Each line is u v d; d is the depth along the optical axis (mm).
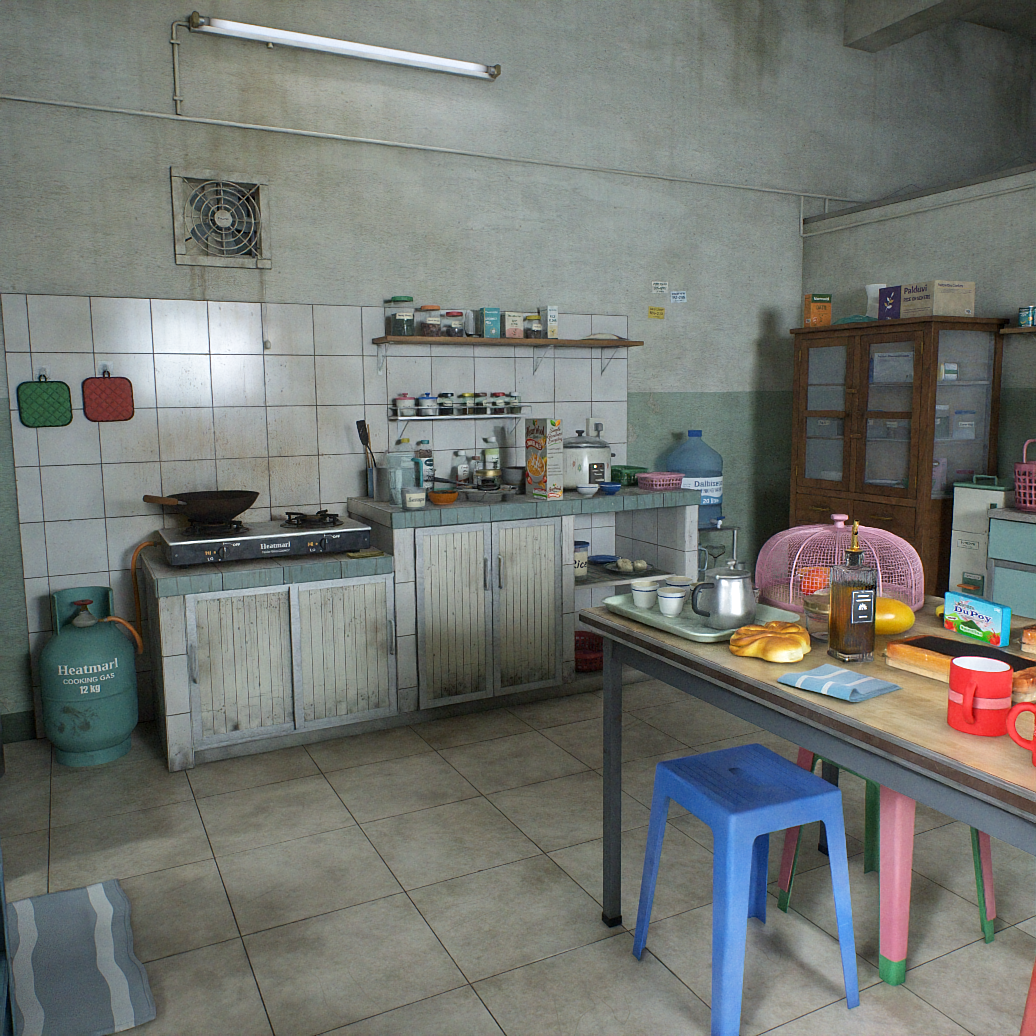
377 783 2867
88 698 2969
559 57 3929
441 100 3707
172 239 3300
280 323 3501
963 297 3635
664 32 4157
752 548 4744
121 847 2475
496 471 3520
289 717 3152
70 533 3245
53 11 3053
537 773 2930
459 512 3312
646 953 1983
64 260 3149
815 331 3978
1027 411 3649
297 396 3562
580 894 2219
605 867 2078
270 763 3032
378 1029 1753
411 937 2050
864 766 1373
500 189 3869
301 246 3514
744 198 4470
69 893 2228
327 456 3643
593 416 4199
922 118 4969
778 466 4765
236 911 2161
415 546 3267
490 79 3766
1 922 1262
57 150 3103
